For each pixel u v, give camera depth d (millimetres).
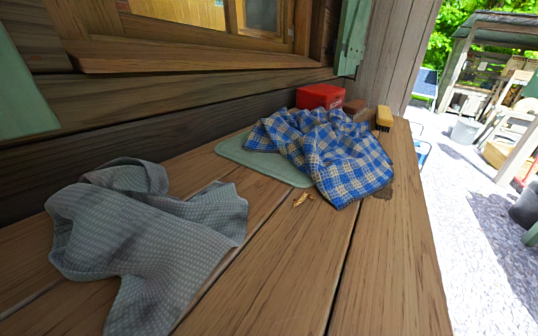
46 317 112
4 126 111
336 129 372
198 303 129
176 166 250
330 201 231
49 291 122
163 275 126
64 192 144
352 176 275
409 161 371
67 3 187
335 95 578
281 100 520
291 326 125
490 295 843
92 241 126
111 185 159
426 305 149
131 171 178
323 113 494
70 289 124
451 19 13452
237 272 149
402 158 378
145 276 128
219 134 349
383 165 325
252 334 119
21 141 156
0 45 104
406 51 944
